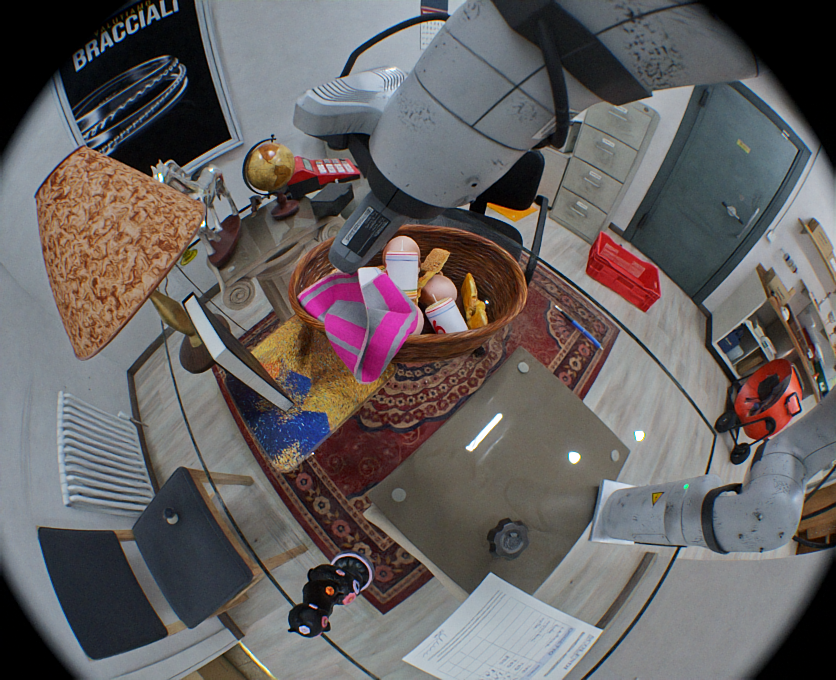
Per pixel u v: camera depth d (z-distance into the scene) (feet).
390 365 1.498
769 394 2.153
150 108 1.262
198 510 1.808
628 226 5.897
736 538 0.258
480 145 0.270
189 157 2.578
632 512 0.832
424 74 0.201
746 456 2.504
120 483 2.140
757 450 0.328
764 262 2.271
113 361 3.495
